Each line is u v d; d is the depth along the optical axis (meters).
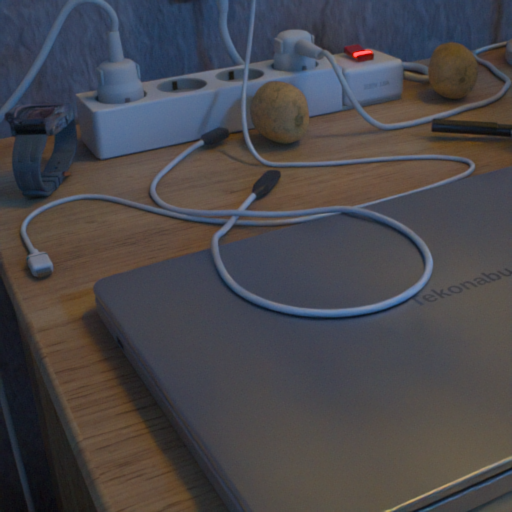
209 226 0.542
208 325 0.402
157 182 0.610
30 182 0.580
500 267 0.436
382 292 0.420
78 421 0.372
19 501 0.906
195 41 0.782
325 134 0.684
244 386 0.357
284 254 0.462
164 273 0.451
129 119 0.653
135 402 0.381
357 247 0.465
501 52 0.876
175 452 0.350
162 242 0.525
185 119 0.673
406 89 0.780
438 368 0.361
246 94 0.687
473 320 0.393
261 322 0.402
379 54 0.758
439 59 0.727
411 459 0.312
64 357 0.417
